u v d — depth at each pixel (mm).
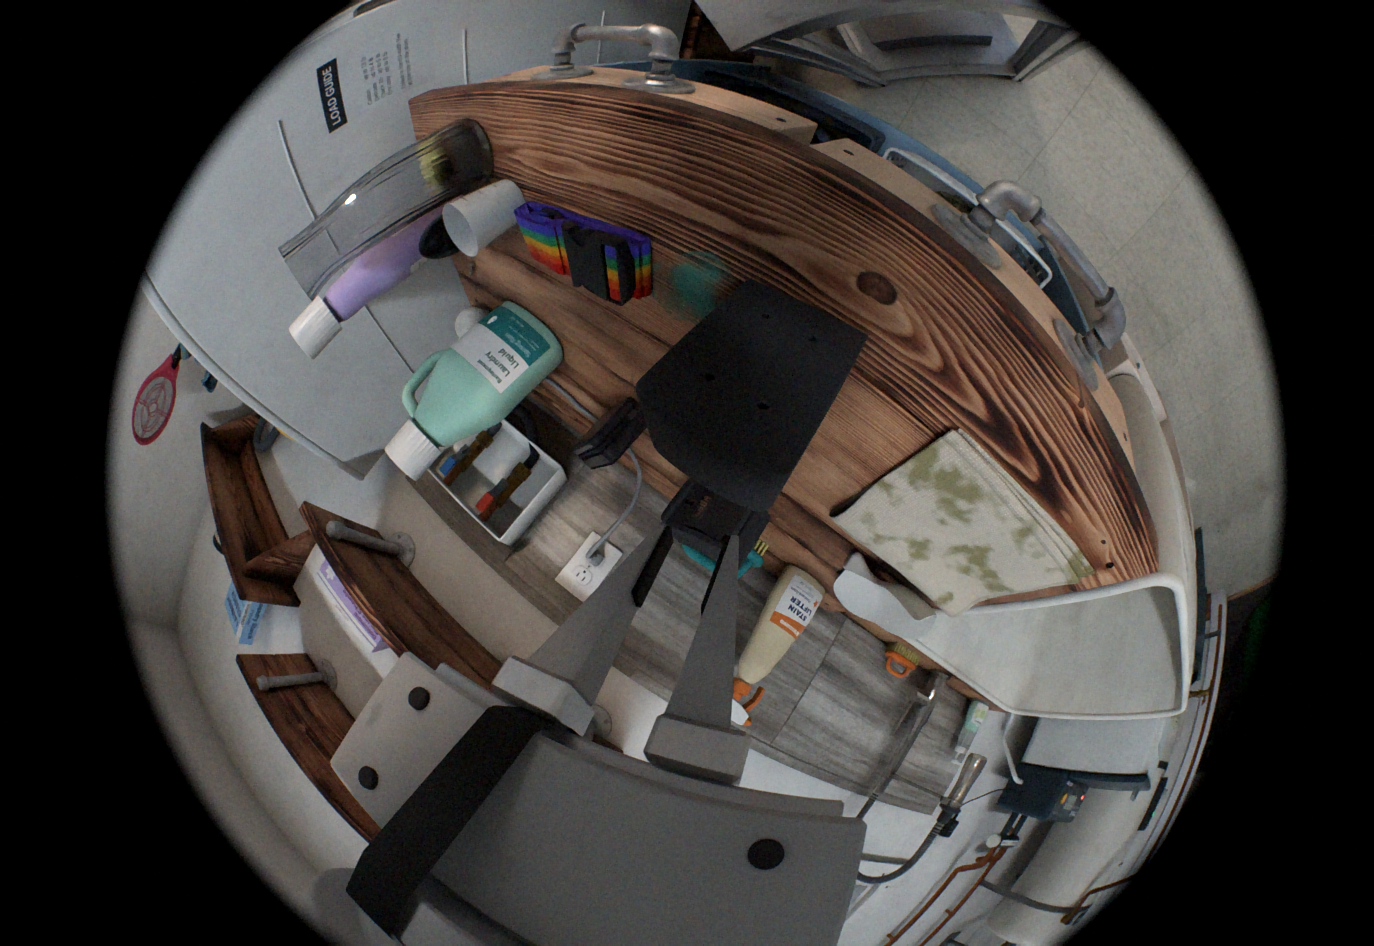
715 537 435
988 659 595
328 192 169
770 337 186
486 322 393
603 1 179
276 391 259
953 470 217
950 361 168
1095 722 377
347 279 220
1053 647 551
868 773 572
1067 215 367
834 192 134
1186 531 157
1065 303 335
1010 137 326
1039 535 194
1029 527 196
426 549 582
